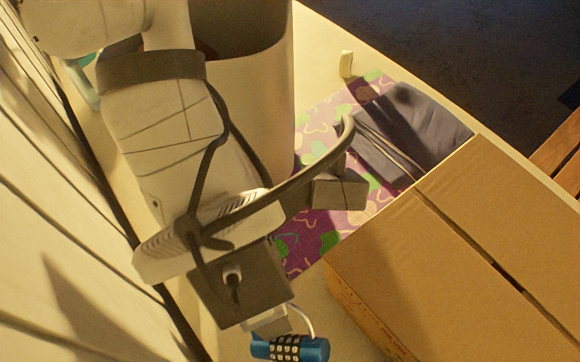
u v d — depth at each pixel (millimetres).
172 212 241
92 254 403
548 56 1832
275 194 191
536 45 1884
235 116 466
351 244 448
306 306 552
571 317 371
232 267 239
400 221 457
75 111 830
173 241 207
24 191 304
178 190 235
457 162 493
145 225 649
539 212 443
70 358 214
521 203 452
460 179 479
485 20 2022
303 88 785
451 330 384
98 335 270
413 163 649
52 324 213
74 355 221
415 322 393
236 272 236
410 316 397
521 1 2117
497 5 2100
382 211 466
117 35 220
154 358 355
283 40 396
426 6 2125
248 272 250
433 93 747
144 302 485
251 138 507
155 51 212
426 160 648
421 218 456
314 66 819
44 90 726
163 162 229
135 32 233
